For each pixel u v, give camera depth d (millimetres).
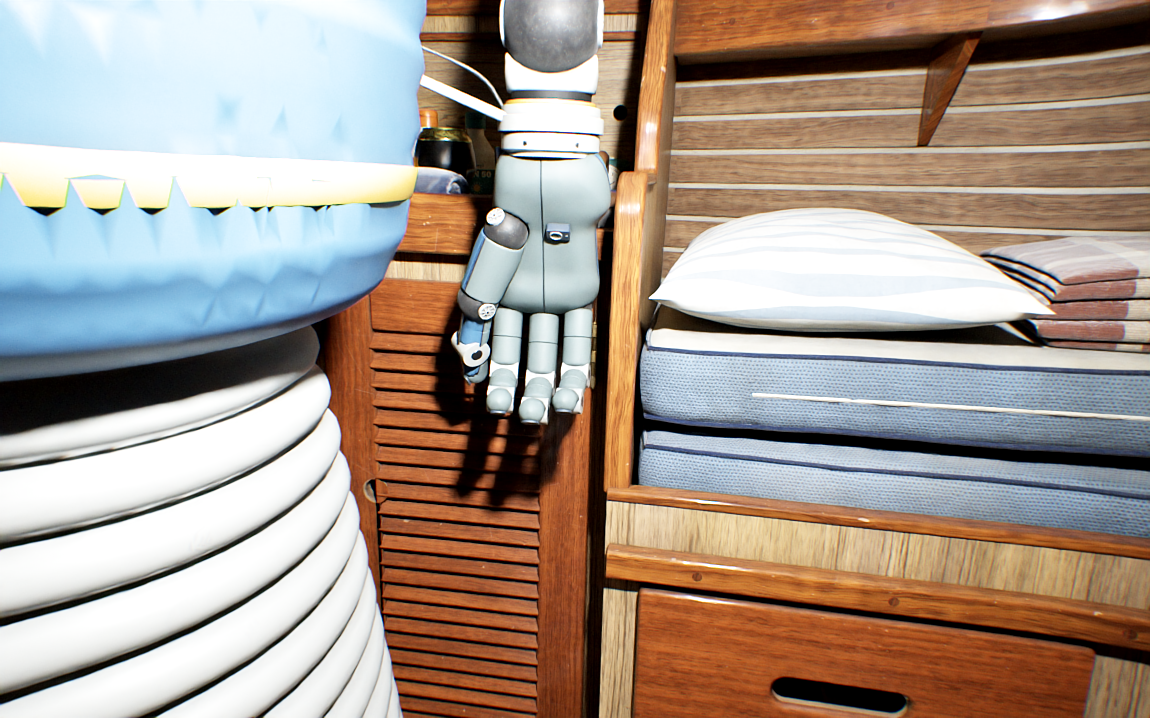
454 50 1228
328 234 338
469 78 1236
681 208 1343
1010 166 1086
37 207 243
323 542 462
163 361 347
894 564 677
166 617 350
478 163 1170
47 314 262
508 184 579
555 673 901
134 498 336
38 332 264
